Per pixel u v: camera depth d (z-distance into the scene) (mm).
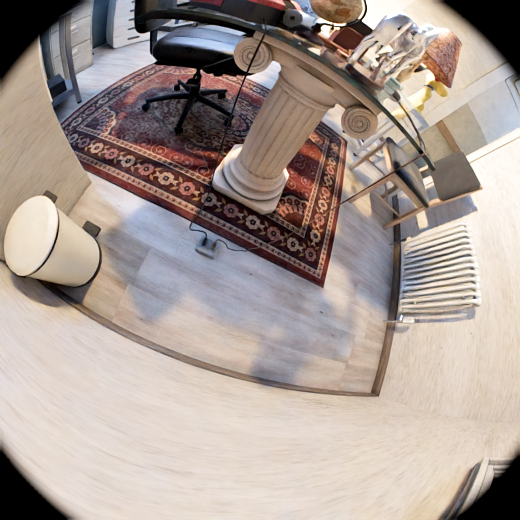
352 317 1093
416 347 927
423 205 1050
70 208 588
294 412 497
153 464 130
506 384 268
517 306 375
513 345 328
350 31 366
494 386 335
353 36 388
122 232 697
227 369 746
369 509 86
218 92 964
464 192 756
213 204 887
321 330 982
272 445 278
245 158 761
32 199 273
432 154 1787
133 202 738
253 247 921
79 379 204
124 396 248
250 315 850
